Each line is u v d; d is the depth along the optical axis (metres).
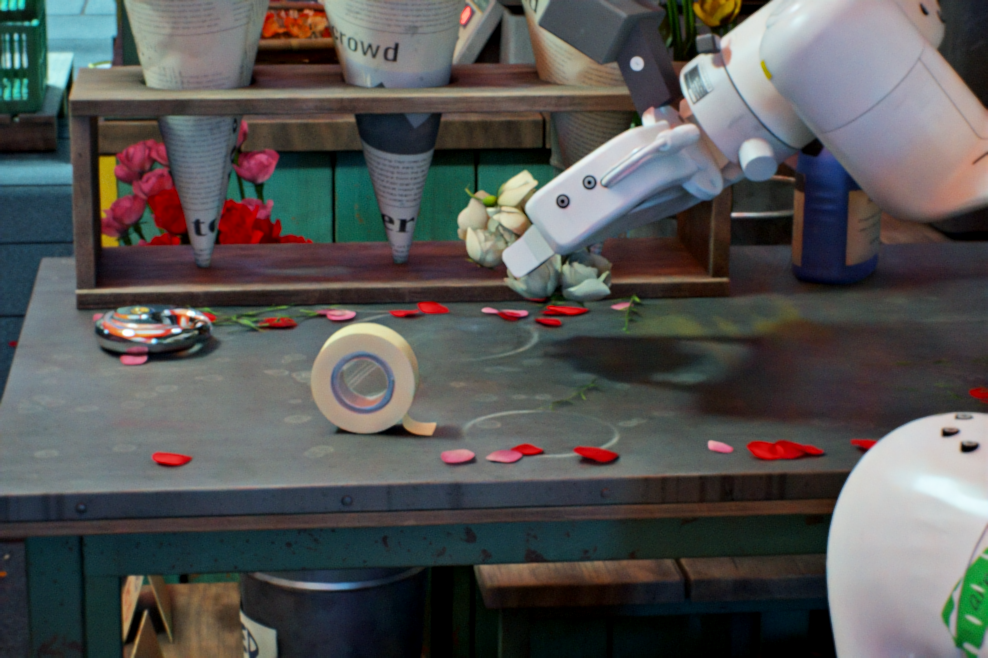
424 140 1.572
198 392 1.349
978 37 1.791
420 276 1.571
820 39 1.205
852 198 1.591
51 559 1.210
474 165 2.504
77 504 1.182
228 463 1.225
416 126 1.563
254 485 1.192
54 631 1.219
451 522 1.208
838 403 1.340
